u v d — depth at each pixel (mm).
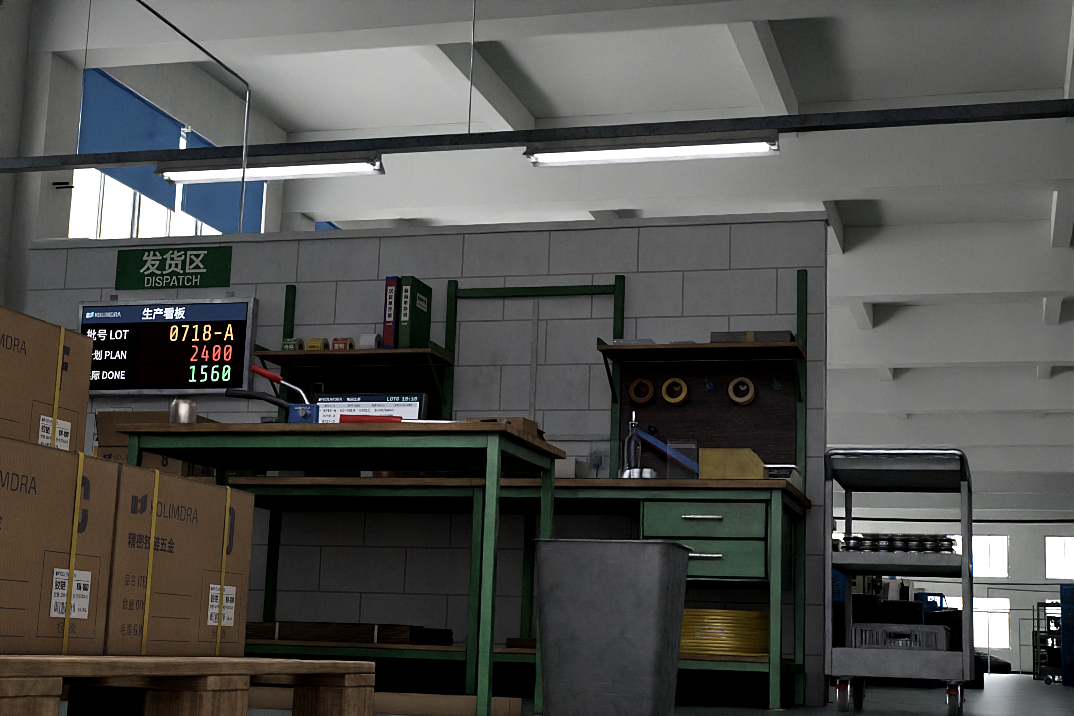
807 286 6816
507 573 6950
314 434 4276
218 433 4354
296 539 7243
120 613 2558
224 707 2436
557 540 4190
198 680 2388
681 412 6829
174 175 8529
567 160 7990
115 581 2544
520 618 6900
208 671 2389
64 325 7763
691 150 7775
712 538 6096
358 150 8188
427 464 4729
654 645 4103
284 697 4300
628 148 7740
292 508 7213
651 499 6506
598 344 6673
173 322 7538
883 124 7511
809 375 6748
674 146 7673
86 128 17356
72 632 2424
